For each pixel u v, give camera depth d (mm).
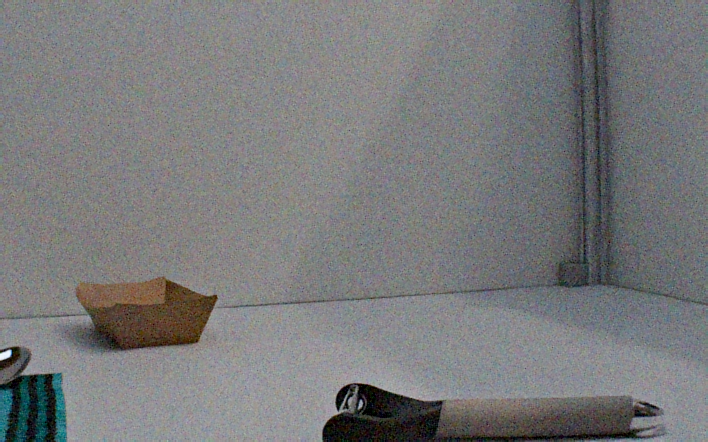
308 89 1058
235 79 1034
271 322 941
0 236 969
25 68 966
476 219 1128
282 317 971
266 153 1049
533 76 1139
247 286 1052
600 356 728
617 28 1103
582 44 1132
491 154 1129
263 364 740
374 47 1078
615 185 1132
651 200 1057
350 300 1082
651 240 1061
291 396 634
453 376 682
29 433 524
